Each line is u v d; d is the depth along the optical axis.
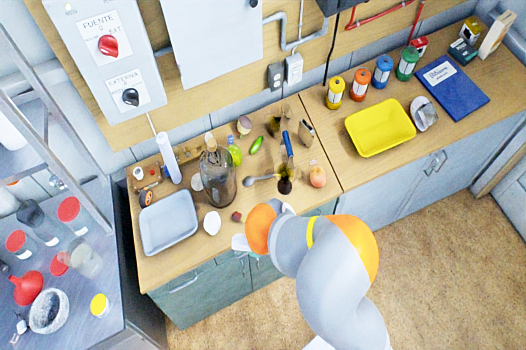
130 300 1.538
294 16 1.476
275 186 1.604
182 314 1.900
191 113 1.628
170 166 1.544
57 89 1.365
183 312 1.885
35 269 1.504
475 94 1.735
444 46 1.910
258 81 1.659
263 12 1.398
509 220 2.355
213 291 1.854
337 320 0.714
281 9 1.424
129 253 1.696
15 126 1.005
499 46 1.877
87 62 1.121
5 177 1.113
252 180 1.607
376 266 0.752
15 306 1.441
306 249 0.861
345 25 1.636
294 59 1.606
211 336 2.159
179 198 1.597
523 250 2.264
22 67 1.132
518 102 1.712
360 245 0.733
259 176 1.634
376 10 1.652
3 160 1.143
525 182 2.177
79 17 1.018
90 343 1.352
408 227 2.376
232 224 1.535
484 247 2.287
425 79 1.801
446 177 2.071
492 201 2.420
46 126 1.215
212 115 1.805
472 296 2.162
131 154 1.768
